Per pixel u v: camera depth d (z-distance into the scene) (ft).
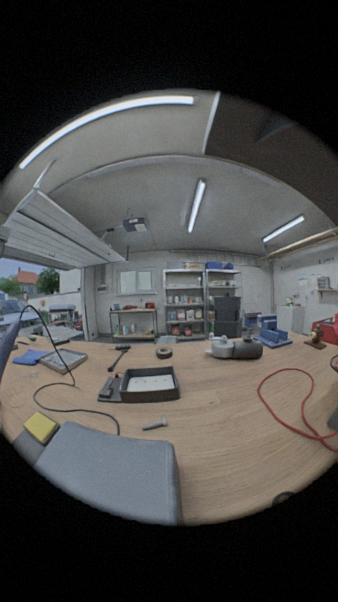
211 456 0.261
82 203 3.125
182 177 2.962
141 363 1.151
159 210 5.017
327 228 3.194
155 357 1.298
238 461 0.205
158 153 1.798
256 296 11.546
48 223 2.216
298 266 7.472
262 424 0.367
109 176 2.303
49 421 0.197
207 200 4.301
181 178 3.014
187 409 0.578
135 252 10.420
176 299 9.778
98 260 7.778
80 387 0.635
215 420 0.474
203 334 10.381
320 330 0.941
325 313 5.126
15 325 0.203
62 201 2.404
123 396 0.587
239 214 5.093
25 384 0.348
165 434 0.399
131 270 10.607
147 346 1.624
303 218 3.429
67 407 0.402
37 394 0.351
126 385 0.746
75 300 16.212
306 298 6.949
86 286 9.052
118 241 7.816
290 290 8.825
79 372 0.822
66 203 2.641
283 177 0.179
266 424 0.357
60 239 3.586
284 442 0.205
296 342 1.241
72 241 4.111
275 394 0.550
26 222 1.377
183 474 0.181
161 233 7.523
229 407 0.554
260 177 2.221
